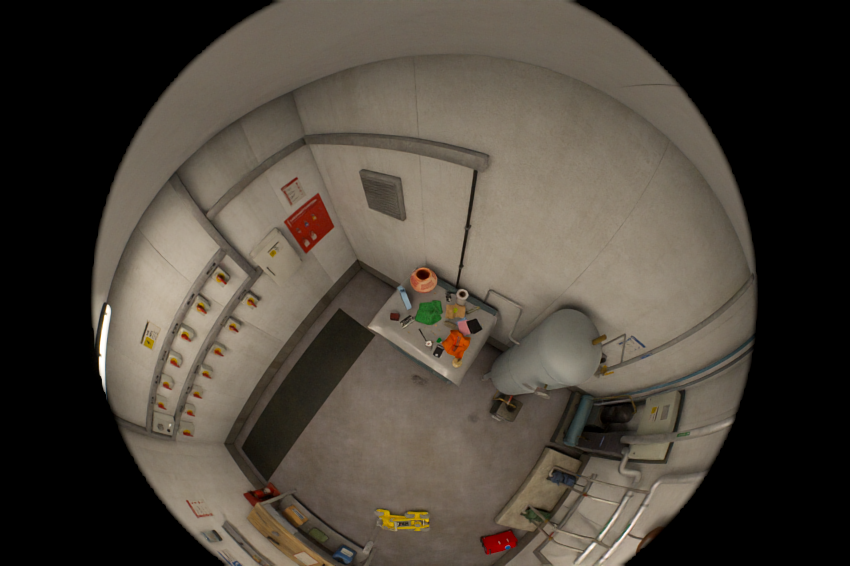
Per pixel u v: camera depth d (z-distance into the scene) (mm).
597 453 1501
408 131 946
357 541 1310
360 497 1737
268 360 2316
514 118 606
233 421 1859
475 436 2138
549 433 2039
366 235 2323
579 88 314
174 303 864
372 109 892
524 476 1790
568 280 1128
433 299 1912
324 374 2552
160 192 396
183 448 742
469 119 723
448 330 1769
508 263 1379
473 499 1706
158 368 651
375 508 1660
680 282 487
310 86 812
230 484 1042
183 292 945
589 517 734
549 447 1941
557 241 986
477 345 1693
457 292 1788
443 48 308
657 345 824
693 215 256
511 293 1614
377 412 2325
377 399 2405
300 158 1464
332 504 1635
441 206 1330
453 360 1635
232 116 389
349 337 2801
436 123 825
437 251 1782
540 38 75
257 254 1504
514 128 648
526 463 1882
